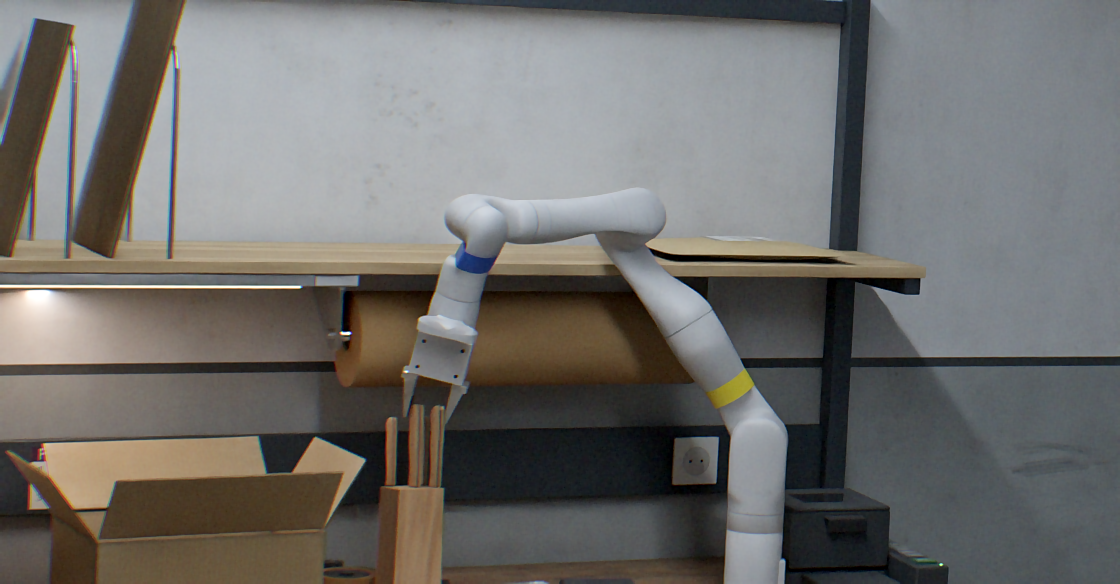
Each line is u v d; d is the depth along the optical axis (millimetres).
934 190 5729
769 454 5025
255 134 5155
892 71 5669
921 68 5695
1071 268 5875
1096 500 5944
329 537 5272
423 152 5285
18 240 4968
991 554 5851
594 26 5403
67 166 5026
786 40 5568
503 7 5326
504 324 5112
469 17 5301
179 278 4790
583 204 4937
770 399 5617
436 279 5315
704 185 5522
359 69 5223
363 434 5247
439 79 5287
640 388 5501
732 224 5553
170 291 5116
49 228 5022
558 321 5156
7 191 4802
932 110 5713
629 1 5391
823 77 5608
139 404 5110
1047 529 5901
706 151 5518
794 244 5374
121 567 4564
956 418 5792
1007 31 5768
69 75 5015
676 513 5554
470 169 5325
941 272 5751
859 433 5704
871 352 5700
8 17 4966
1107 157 5888
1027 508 5877
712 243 5293
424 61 5272
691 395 5546
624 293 5264
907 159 5698
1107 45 5867
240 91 5138
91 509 5058
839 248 5592
